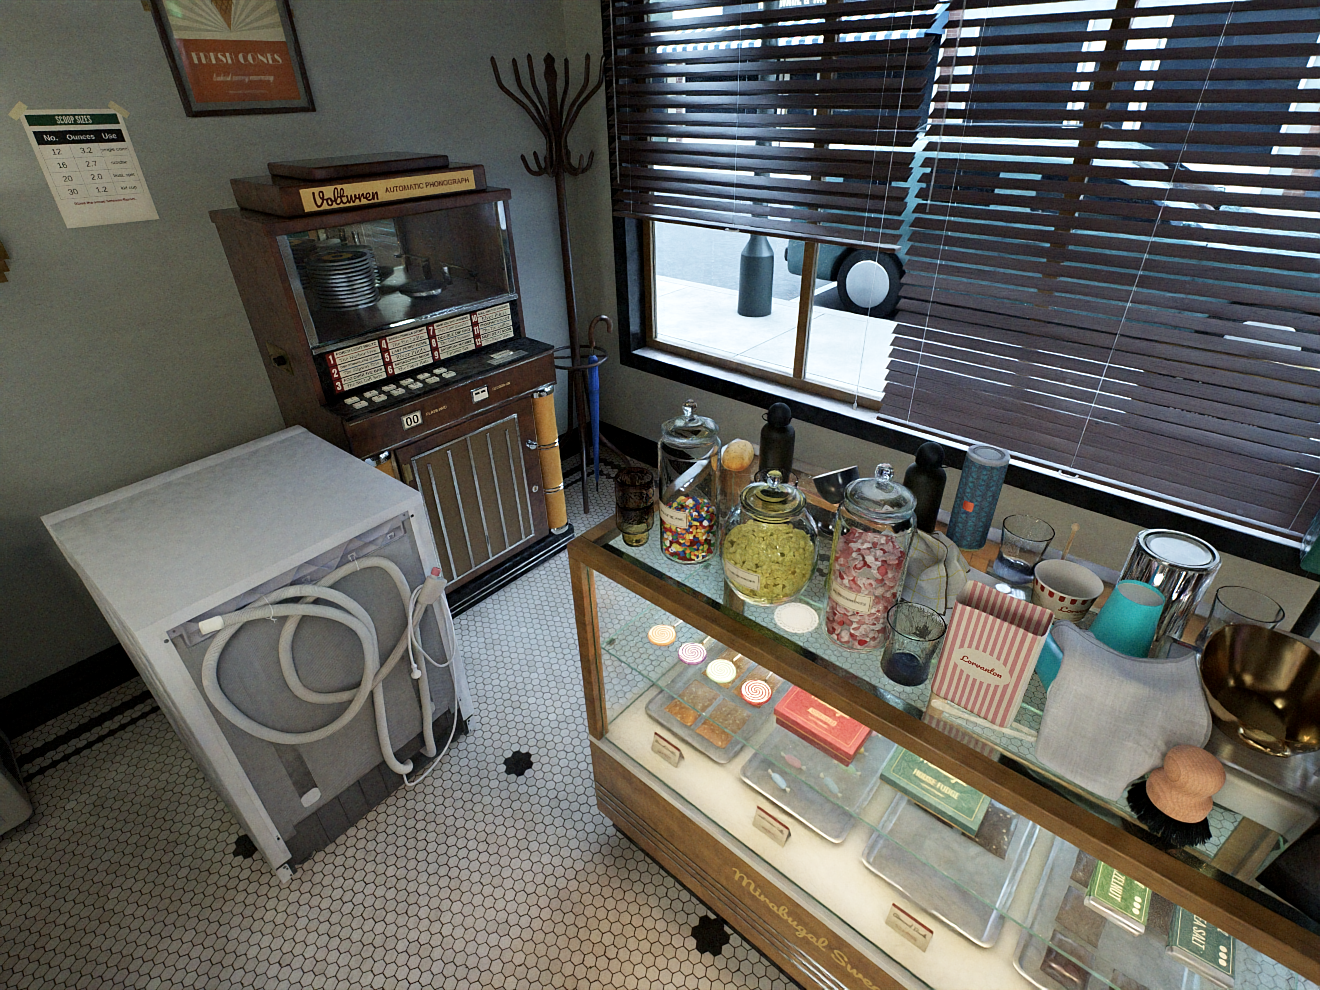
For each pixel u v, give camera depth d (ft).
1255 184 5.008
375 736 5.683
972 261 6.554
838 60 6.680
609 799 5.341
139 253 6.219
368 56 7.140
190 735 4.928
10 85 5.250
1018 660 2.706
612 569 3.914
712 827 4.437
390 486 5.320
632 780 4.921
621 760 4.905
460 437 7.327
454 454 7.357
